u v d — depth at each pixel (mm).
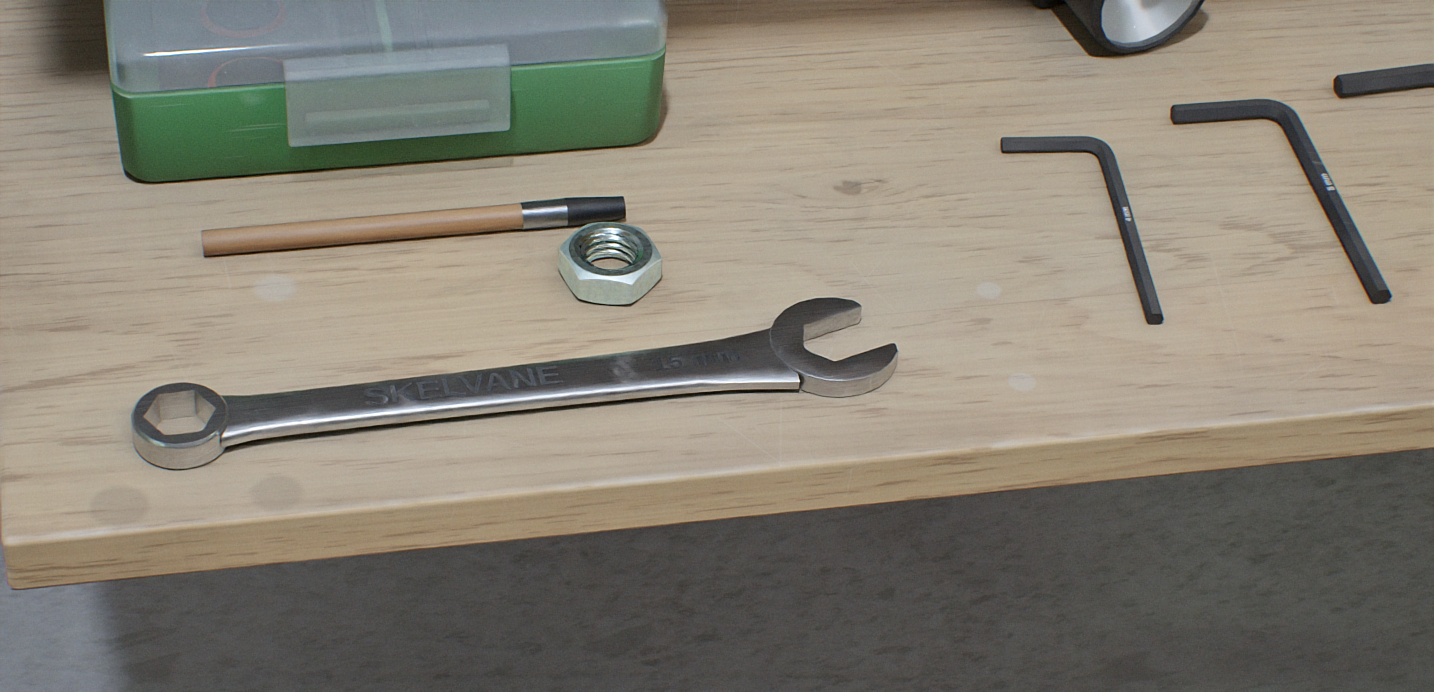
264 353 795
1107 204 858
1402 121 894
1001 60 907
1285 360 812
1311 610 1287
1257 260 843
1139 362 809
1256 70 909
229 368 790
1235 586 1268
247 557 758
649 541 1186
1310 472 1231
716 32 910
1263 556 1259
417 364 795
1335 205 855
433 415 774
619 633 1217
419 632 1195
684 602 1212
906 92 893
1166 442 793
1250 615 1282
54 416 773
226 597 1163
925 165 867
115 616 1158
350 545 762
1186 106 886
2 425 770
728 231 841
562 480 765
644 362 790
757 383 789
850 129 878
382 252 827
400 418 773
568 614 1204
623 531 1179
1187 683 1304
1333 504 1246
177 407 773
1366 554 1270
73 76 879
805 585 1219
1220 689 1311
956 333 814
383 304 812
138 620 1162
